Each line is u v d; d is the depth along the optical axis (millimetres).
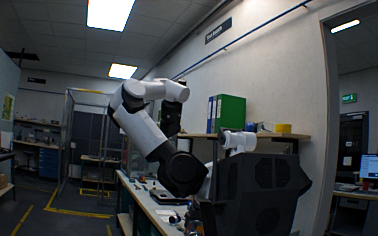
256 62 1869
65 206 3652
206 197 668
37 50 4339
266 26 1766
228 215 601
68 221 2993
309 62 1323
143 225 2519
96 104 6444
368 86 3338
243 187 561
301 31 1393
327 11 1144
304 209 1191
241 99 1904
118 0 2567
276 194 578
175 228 1243
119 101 744
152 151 688
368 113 3311
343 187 2058
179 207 1718
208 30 2811
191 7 2682
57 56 4765
